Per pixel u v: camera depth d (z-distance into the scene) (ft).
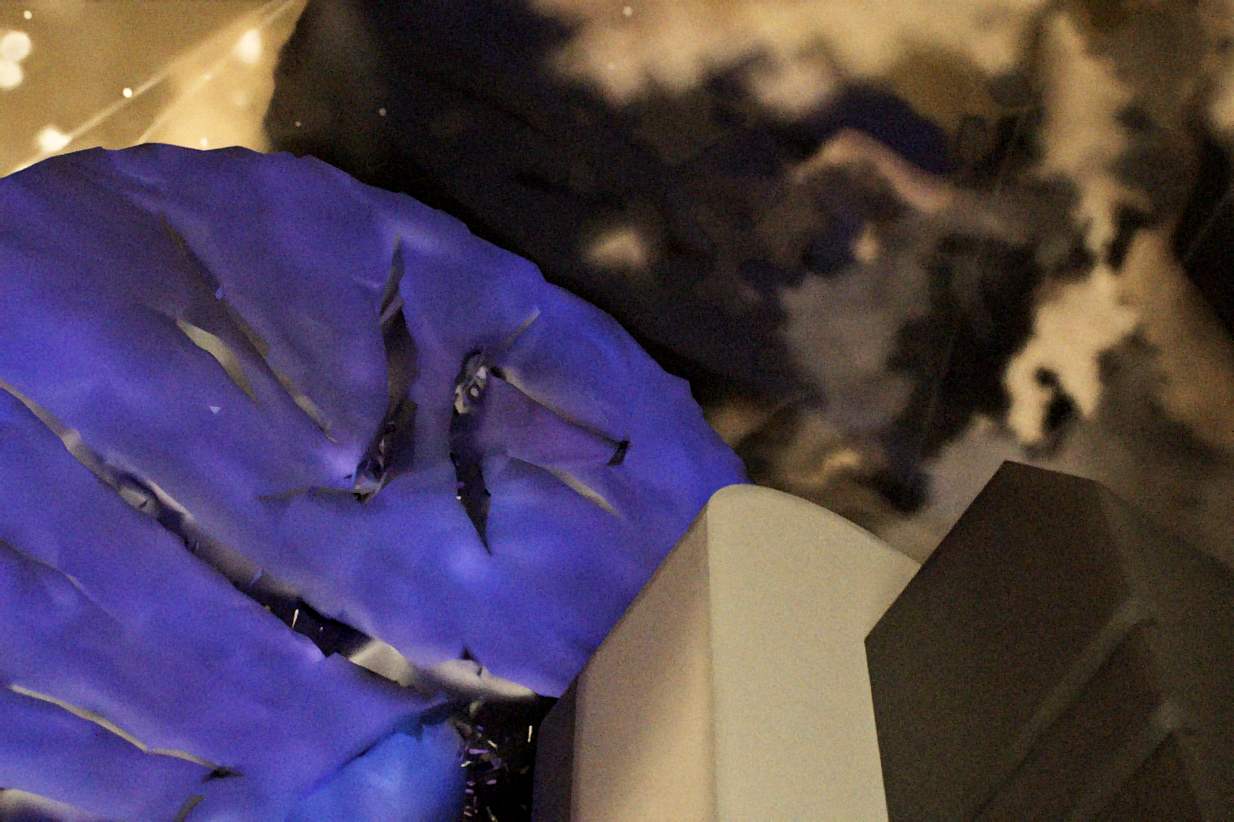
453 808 0.246
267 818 0.230
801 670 0.212
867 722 0.212
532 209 0.290
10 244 0.262
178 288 0.267
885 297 0.281
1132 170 0.269
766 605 0.219
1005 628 0.200
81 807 0.224
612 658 0.228
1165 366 0.274
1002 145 0.272
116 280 0.266
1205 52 0.263
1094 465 0.280
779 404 0.288
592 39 0.282
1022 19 0.268
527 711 0.253
